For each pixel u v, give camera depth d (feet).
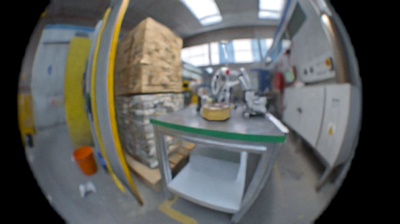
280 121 7.567
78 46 2.583
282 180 1.762
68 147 2.642
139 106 2.385
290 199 0.927
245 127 1.117
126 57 2.646
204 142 1.228
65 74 2.276
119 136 3.537
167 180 1.778
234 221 1.045
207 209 1.574
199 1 21.162
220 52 36.081
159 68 2.785
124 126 3.002
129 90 2.644
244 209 0.962
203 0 20.615
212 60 38.424
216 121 1.449
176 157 3.336
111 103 1.308
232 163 1.805
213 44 37.283
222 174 1.928
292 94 3.772
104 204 1.104
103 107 1.406
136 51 2.323
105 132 1.553
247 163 3.203
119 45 2.865
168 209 1.569
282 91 7.511
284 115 4.919
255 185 0.900
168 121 1.490
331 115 0.897
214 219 1.246
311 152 2.139
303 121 2.552
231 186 1.626
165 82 2.983
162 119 1.601
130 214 1.155
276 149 0.794
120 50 2.809
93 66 1.141
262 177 0.889
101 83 1.403
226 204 1.185
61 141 2.725
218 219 1.228
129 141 2.979
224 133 1.061
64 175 1.025
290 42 4.407
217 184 1.754
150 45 2.378
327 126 1.031
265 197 1.463
